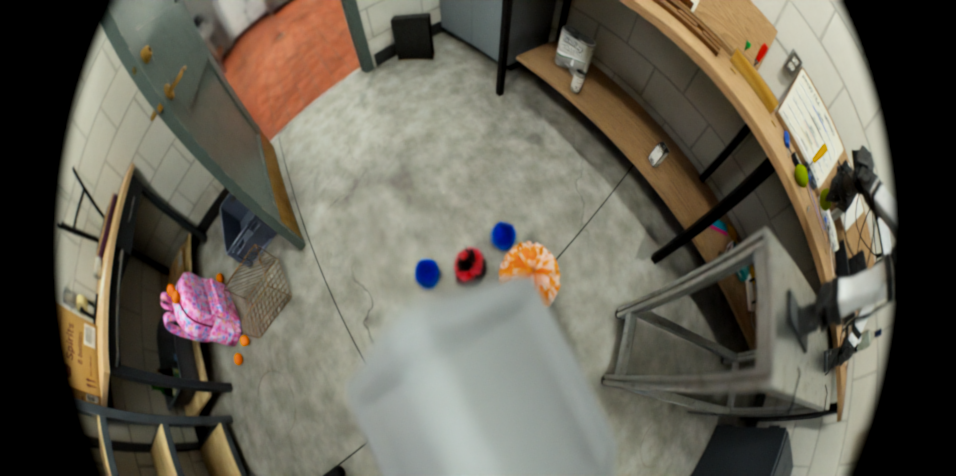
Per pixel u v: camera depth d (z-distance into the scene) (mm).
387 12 1326
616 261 1118
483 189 1231
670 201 1011
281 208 1001
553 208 1203
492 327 262
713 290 1060
